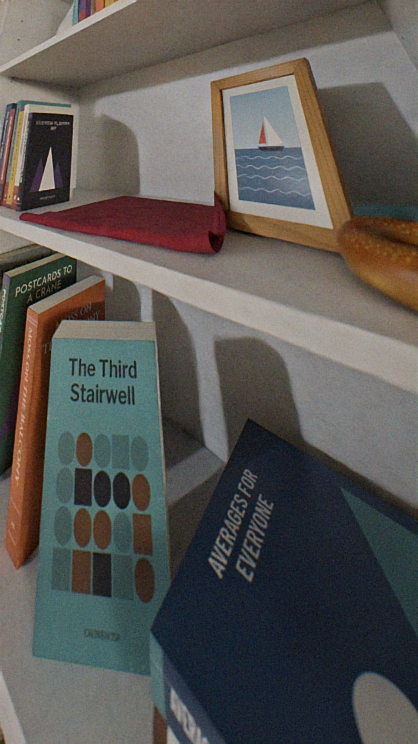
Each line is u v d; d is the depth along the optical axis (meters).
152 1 0.361
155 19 0.413
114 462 0.260
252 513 0.242
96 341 0.301
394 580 0.202
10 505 0.294
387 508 0.241
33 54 0.539
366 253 0.168
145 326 0.319
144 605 0.224
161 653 0.179
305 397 0.317
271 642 0.180
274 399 0.334
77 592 0.231
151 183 0.554
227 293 0.186
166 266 0.224
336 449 0.290
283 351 0.342
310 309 0.158
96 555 0.238
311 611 0.190
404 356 0.128
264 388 0.344
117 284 0.538
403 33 0.316
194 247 0.239
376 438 0.275
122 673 0.212
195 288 0.201
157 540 0.237
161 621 0.190
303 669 0.170
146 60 0.610
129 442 0.265
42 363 0.339
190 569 0.212
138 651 0.215
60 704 0.201
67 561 0.239
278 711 0.158
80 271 0.615
